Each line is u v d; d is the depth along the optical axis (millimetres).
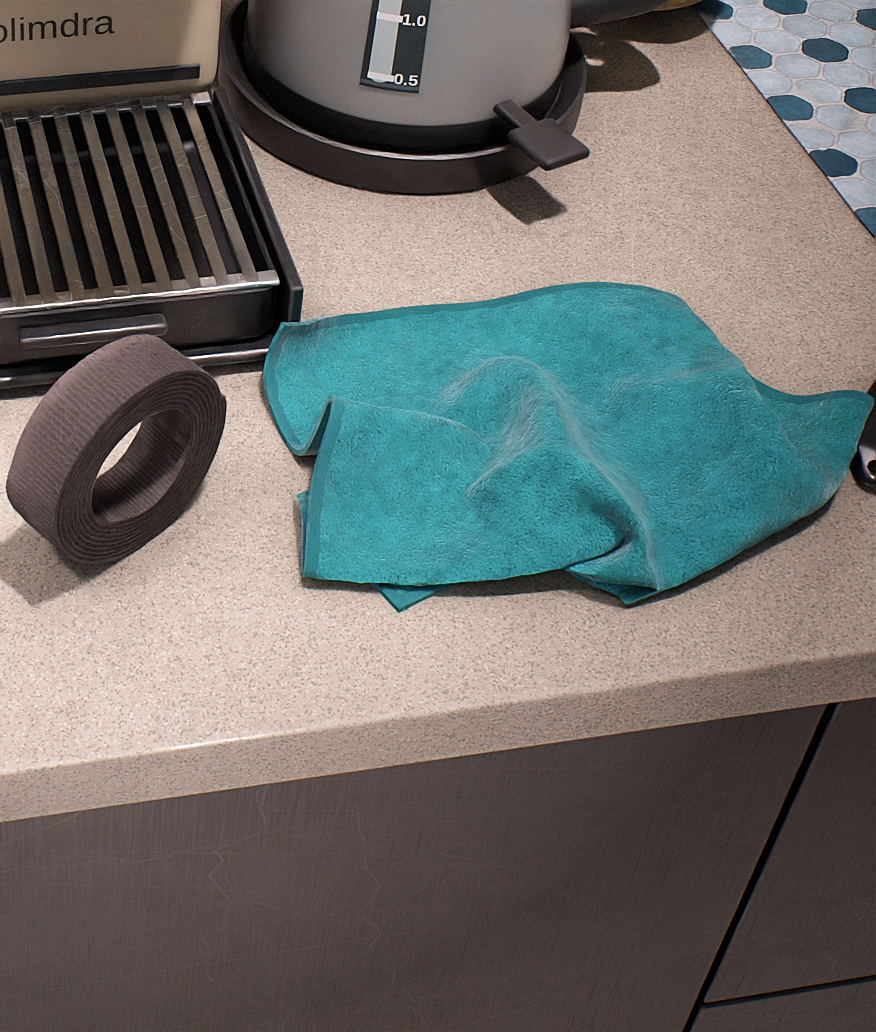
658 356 748
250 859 712
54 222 768
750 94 925
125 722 628
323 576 669
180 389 652
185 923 734
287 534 695
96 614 664
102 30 818
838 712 716
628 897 783
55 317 731
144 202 779
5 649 652
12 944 722
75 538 654
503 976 810
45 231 809
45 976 742
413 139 850
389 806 704
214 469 720
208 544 691
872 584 679
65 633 657
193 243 803
